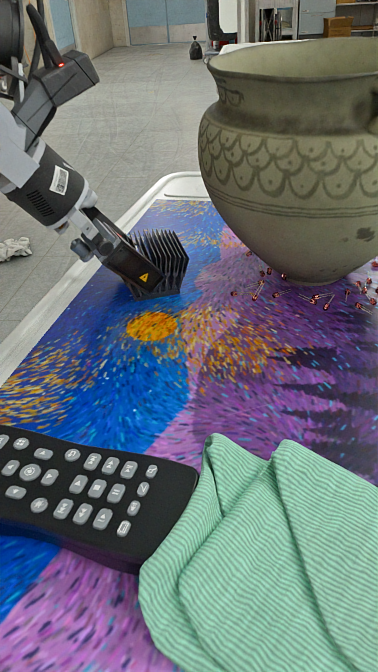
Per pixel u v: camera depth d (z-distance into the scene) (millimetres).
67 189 449
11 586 289
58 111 5609
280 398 398
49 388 424
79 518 287
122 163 3989
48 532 287
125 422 387
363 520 287
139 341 470
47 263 2697
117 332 483
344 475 309
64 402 409
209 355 447
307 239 427
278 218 417
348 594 259
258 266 565
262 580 270
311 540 279
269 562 276
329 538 279
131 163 3976
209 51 7437
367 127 373
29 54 7157
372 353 435
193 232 651
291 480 303
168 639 254
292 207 404
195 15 9358
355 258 458
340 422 374
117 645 260
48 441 337
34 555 303
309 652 243
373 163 376
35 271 2633
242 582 269
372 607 253
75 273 585
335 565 269
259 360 437
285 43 507
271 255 474
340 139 372
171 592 264
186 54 8475
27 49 7125
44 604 279
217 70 405
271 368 427
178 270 527
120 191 3495
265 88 377
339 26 8294
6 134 402
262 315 491
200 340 465
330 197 391
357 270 549
